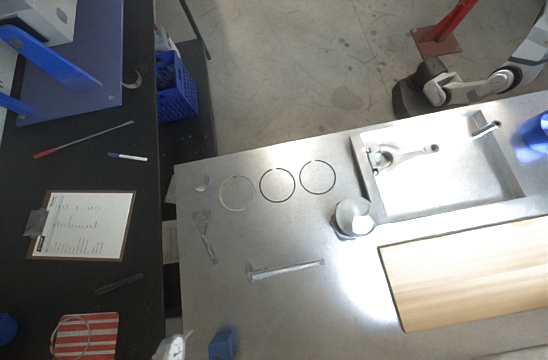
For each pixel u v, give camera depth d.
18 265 0.576
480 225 0.525
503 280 0.480
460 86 1.195
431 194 0.549
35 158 0.663
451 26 1.613
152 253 0.560
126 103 0.695
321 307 0.500
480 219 0.528
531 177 0.547
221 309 0.514
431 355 0.462
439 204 0.541
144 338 0.508
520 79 0.927
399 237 0.530
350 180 0.577
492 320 0.471
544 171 0.549
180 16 2.051
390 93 1.674
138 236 0.575
